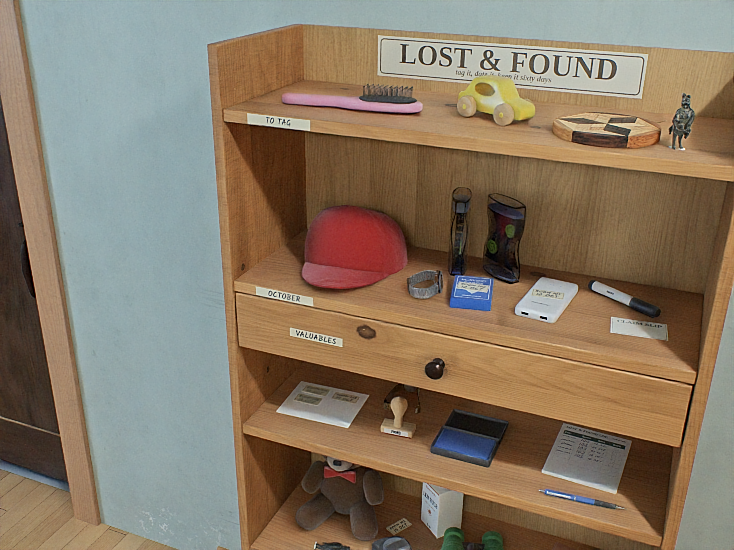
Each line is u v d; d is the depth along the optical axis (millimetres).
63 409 2148
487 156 1426
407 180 1505
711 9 1214
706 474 1506
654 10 1245
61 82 1753
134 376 2016
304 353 1390
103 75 1702
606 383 1188
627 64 1278
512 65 1348
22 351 2300
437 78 1407
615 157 1061
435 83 1413
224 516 2083
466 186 1463
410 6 1391
